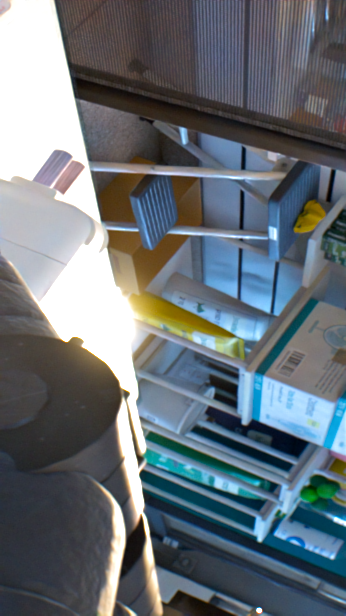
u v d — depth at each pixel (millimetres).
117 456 110
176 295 3154
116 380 113
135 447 735
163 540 4618
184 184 2744
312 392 2682
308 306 2849
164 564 4950
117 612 119
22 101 442
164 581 4558
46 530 96
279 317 2831
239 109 775
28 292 135
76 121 494
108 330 686
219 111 784
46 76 449
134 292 2818
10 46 412
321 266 2836
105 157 2654
